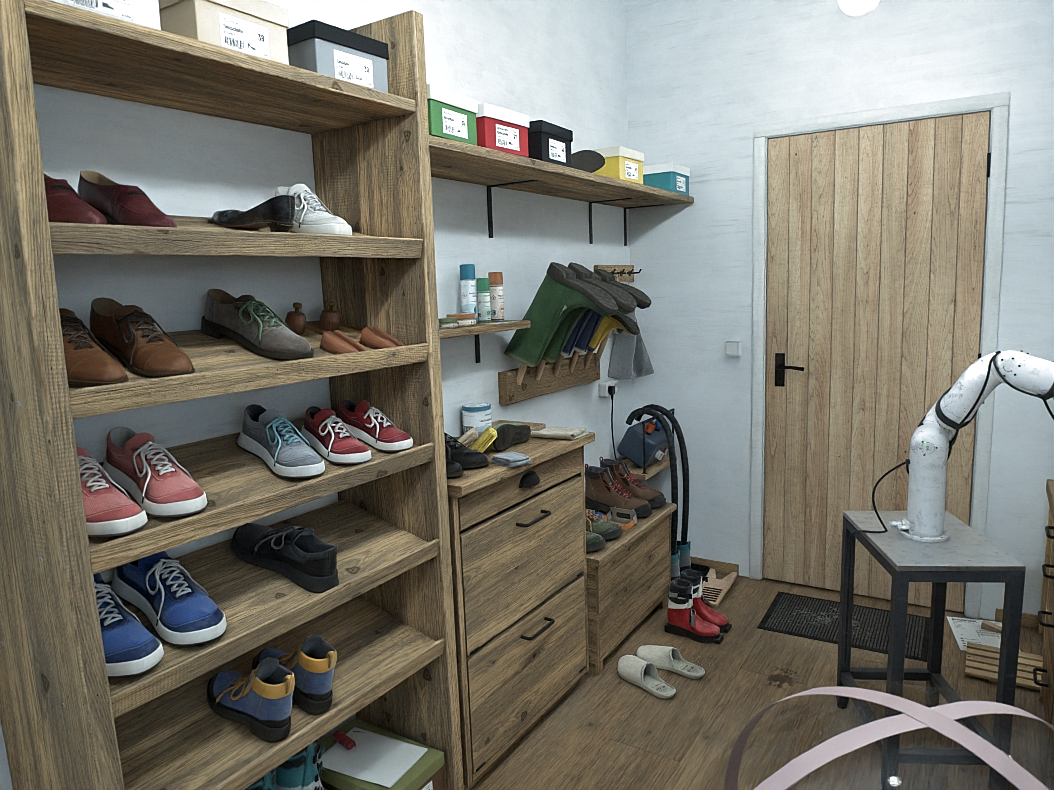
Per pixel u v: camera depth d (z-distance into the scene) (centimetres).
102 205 129.7
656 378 360.3
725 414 343.9
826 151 303.9
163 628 134.2
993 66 268.0
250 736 149.9
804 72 303.8
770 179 317.8
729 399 341.8
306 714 158.6
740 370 337.0
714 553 356.8
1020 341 276.1
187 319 163.8
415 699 199.1
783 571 339.6
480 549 200.4
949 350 289.8
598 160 259.6
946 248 285.3
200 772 139.1
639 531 284.3
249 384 136.6
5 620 125.5
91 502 120.6
